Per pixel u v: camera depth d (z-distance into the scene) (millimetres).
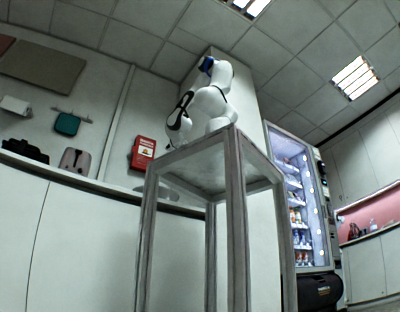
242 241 517
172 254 1064
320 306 1357
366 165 2665
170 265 1031
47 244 788
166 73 2510
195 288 1032
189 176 970
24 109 1406
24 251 718
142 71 2430
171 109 2386
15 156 843
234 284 477
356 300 1910
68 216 893
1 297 564
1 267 626
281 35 2035
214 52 2144
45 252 768
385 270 1762
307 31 1953
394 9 1458
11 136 1393
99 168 1698
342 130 3363
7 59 1556
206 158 853
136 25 2006
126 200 1128
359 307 1858
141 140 1945
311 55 2187
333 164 3182
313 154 2311
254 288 1166
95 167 1684
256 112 2001
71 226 881
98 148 1767
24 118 1509
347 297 2031
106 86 2083
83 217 928
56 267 764
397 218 2253
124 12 1870
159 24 2001
